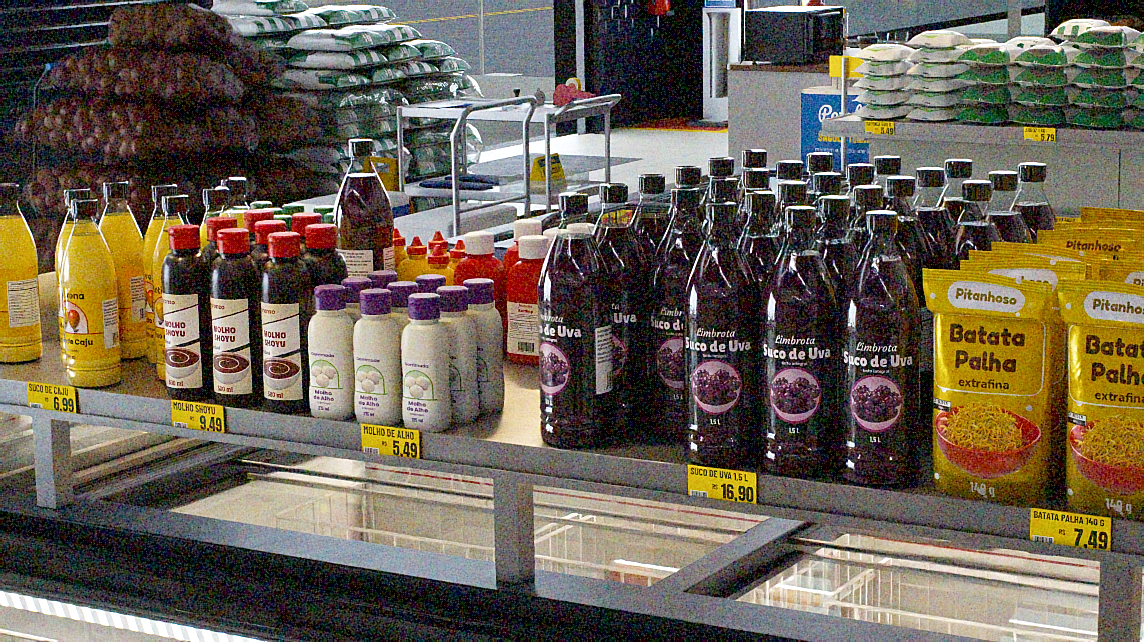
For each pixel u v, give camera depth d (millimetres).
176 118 9717
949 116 6243
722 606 2969
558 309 2662
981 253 2531
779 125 11159
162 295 2968
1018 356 2393
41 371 3182
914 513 2448
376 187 3282
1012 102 6210
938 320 2430
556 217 6562
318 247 2934
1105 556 2337
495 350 2869
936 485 2468
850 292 2482
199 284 2952
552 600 3011
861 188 2680
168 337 2969
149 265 3177
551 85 20820
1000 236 2719
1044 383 2392
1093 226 2753
